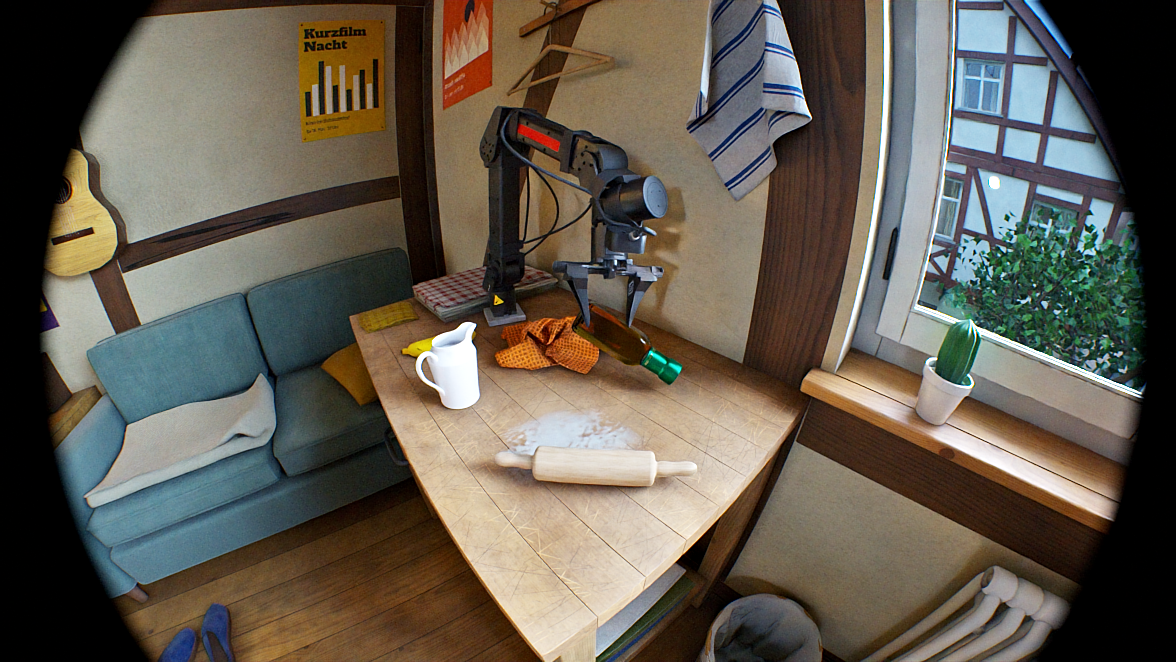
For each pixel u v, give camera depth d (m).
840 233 0.449
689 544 0.351
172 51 0.623
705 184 0.603
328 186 1.353
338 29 1.060
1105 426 0.214
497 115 0.583
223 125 0.901
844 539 0.547
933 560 0.398
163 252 0.874
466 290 0.899
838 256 0.462
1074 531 0.209
